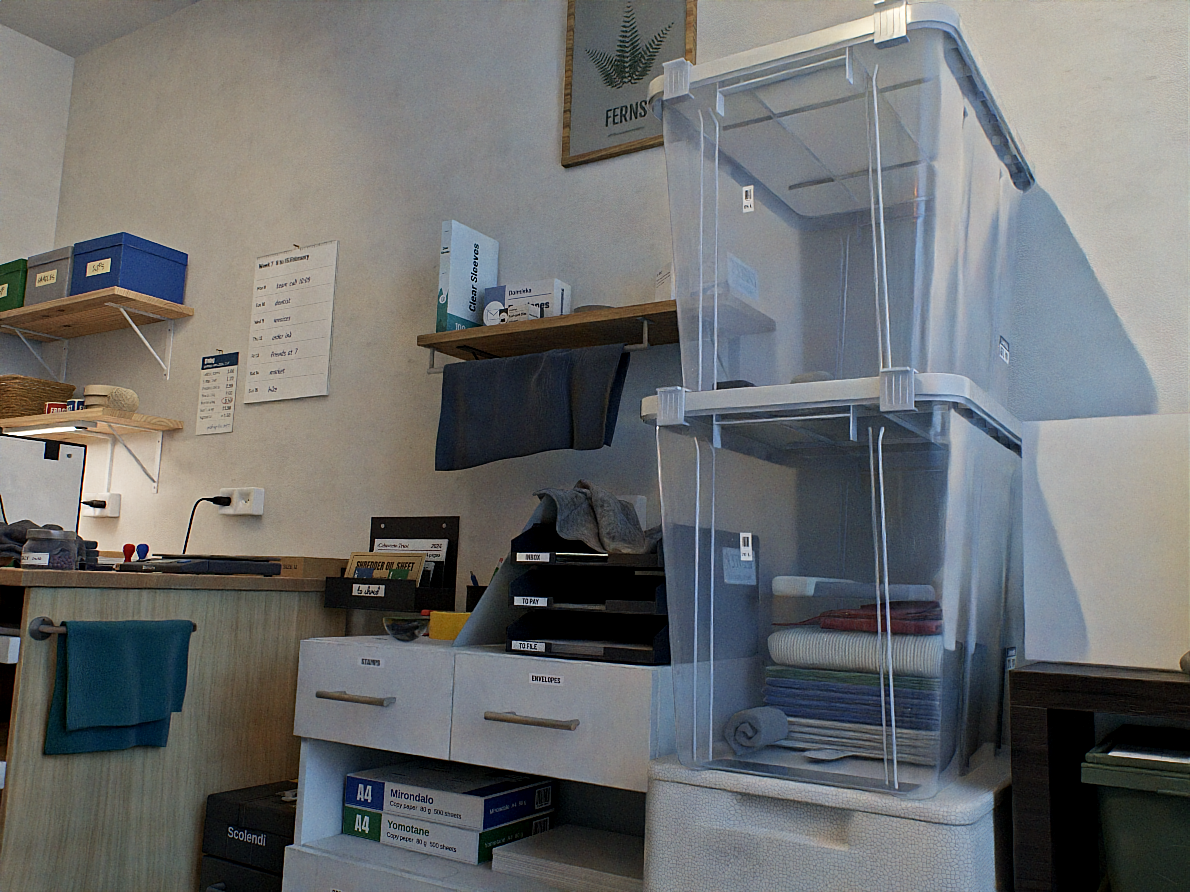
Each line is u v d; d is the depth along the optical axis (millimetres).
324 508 2328
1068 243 1523
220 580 1932
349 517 2279
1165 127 1472
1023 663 1478
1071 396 1492
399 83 2386
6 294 2840
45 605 1660
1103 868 1388
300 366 2425
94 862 1710
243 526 2475
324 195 2479
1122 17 1525
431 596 2018
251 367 2526
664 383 1876
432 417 2183
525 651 1469
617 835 1640
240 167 2682
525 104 2160
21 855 1609
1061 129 1551
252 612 2005
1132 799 1027
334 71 2523
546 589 1577
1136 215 1477
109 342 2909
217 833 1815
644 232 1947
